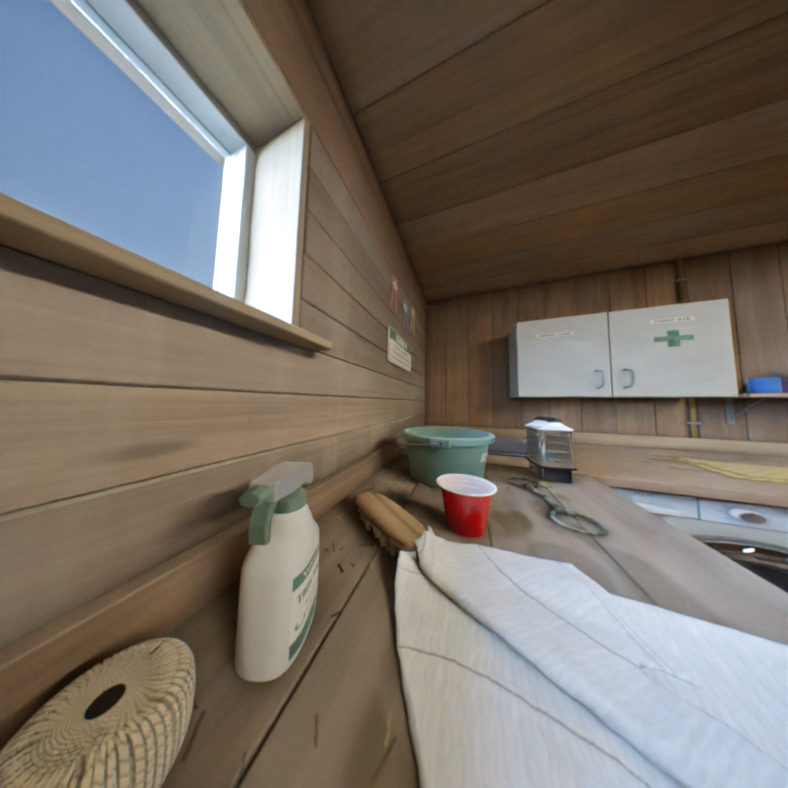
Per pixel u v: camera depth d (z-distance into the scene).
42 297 0.145
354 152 0.560
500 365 1.333
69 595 0.154
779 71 0.464
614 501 0.456
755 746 0.119
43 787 0.089
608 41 0.428
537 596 0.221
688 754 0.118
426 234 0.925
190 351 0.223
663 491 0.565
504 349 1.332
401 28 0.416
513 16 0.402
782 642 0.187
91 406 0.163
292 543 0.180
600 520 0.381
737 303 0.982
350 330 0.545
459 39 0.428
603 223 0.859
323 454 0.429
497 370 1.337
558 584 0.232
